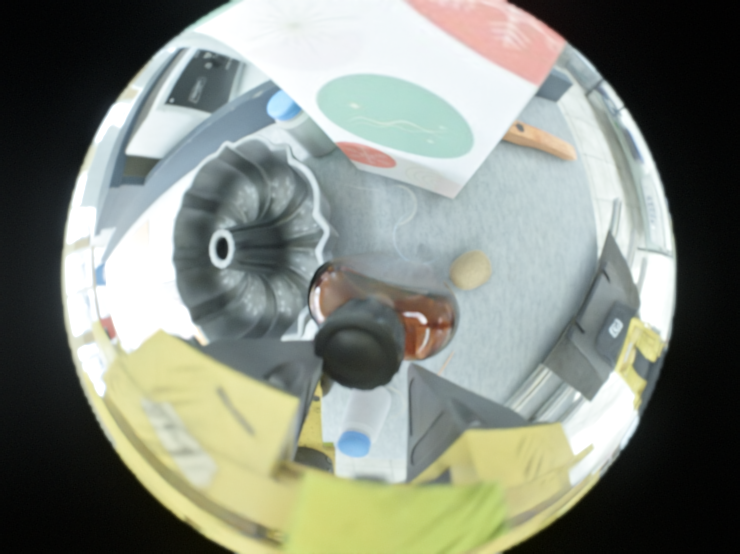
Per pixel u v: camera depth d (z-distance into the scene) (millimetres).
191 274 275
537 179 225
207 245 302
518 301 254
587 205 207
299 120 196
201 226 288
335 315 75
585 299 205
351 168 275
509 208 241
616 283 177
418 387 84
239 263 231
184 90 165
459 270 226
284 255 289
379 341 72
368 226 281
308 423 146
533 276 245
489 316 265
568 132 192
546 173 220
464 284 225
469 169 147
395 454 324
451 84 62
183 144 235
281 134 287
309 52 58
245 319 309
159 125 171
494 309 262
